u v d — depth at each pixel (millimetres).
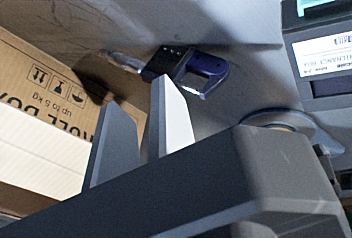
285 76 409
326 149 542
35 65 417
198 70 363
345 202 1657
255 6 324
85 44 408
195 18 347
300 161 81
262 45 368
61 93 433
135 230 80
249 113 492
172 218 77
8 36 402
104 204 91
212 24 351
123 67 387
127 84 471
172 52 373
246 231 70
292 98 447
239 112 495
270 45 367
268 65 396
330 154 556
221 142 83
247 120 497
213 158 82
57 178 363
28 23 389
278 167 77
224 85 442
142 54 410
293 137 87
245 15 335
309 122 478
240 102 472
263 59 388
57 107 424
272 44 365
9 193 552
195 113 515
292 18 295
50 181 365
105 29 380
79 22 376
